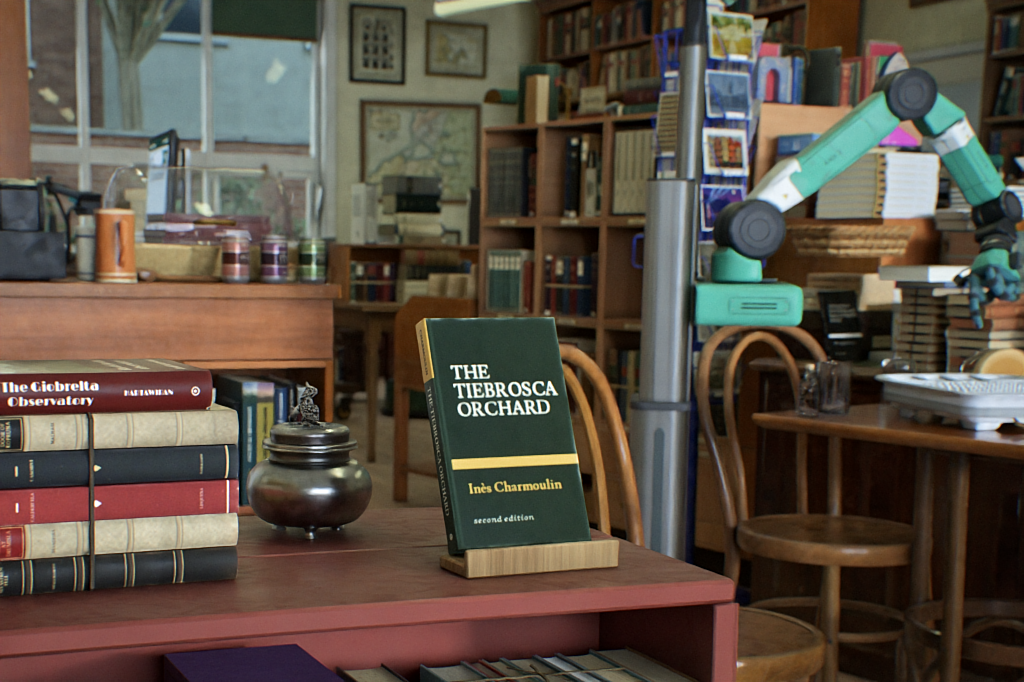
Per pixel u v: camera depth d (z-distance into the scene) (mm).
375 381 7958
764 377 4416
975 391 3164
